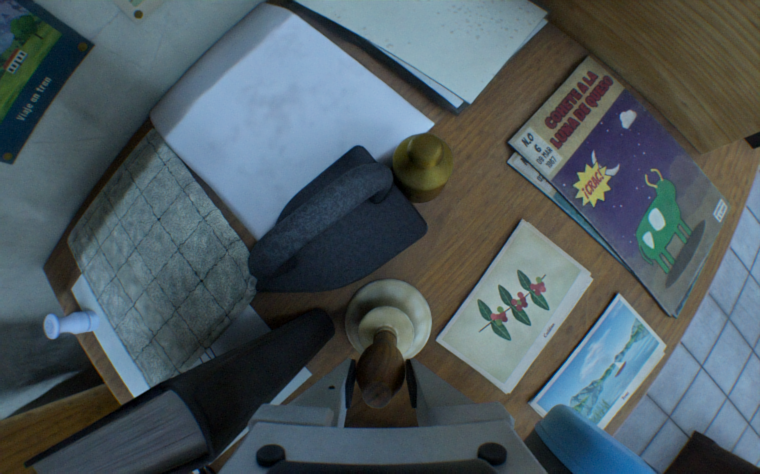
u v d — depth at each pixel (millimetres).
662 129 274
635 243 258
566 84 289
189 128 291
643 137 274
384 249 245
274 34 304
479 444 54
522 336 258
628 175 269
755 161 263
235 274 270
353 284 279
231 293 269
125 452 80
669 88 251
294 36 304
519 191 282
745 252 976
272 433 59
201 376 94
